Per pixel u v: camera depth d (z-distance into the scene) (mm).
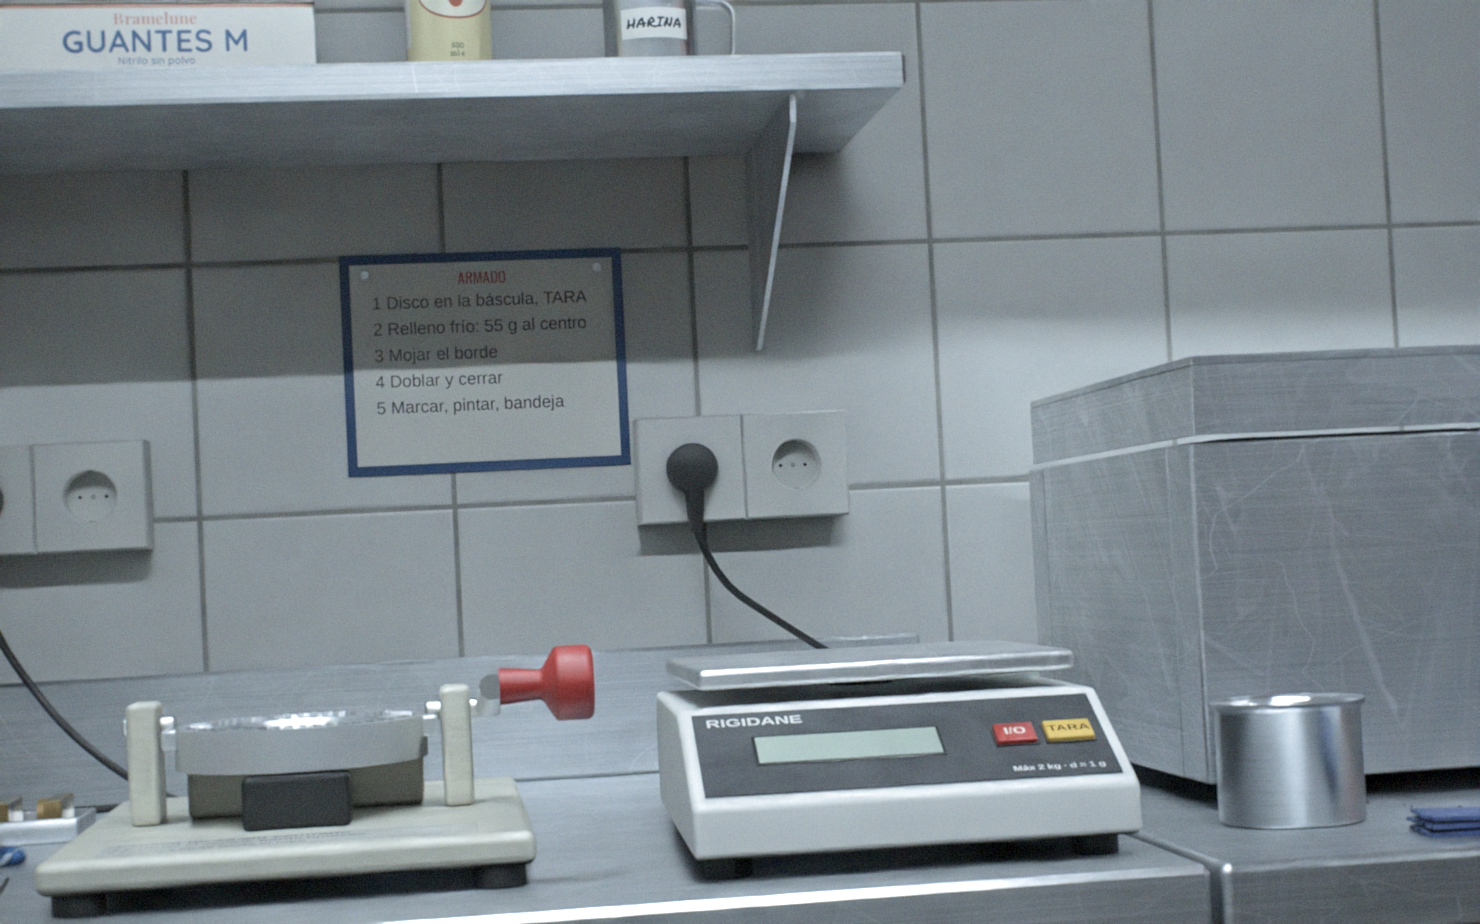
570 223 1896
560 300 1890
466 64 1620
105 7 1656
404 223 1878
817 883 1204
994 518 1935
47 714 1805
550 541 1884
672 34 1719
